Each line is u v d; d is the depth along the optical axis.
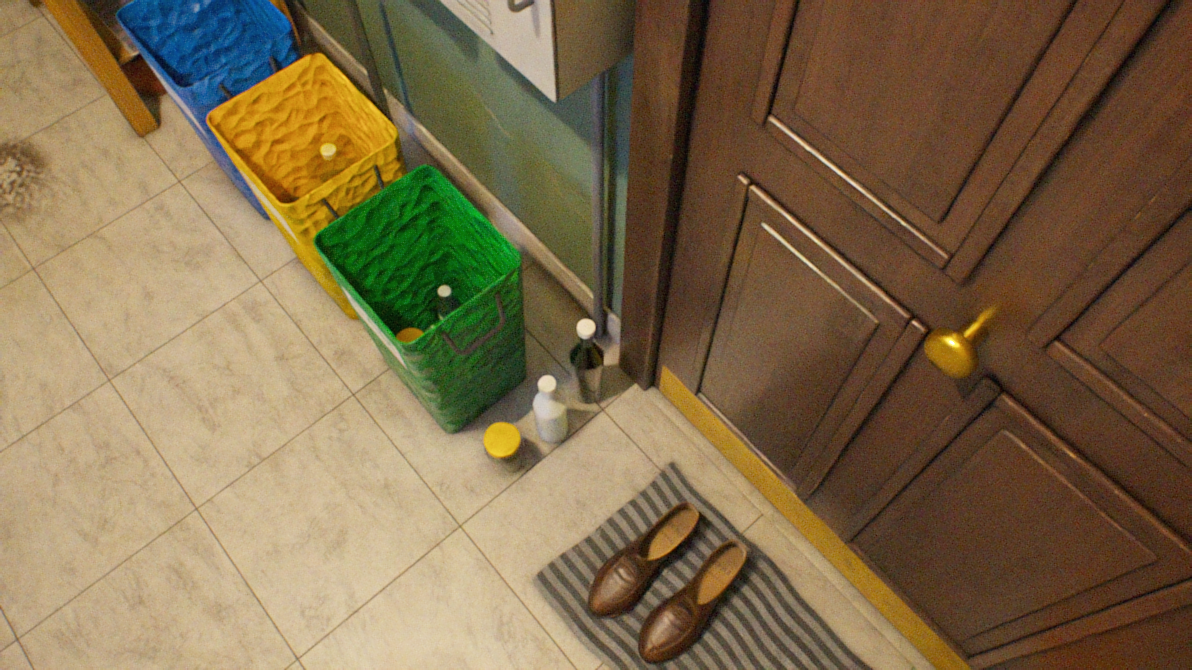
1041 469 1.039
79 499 1.878
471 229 1.690
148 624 1.755
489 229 1.606
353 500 1.867
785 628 1.727
